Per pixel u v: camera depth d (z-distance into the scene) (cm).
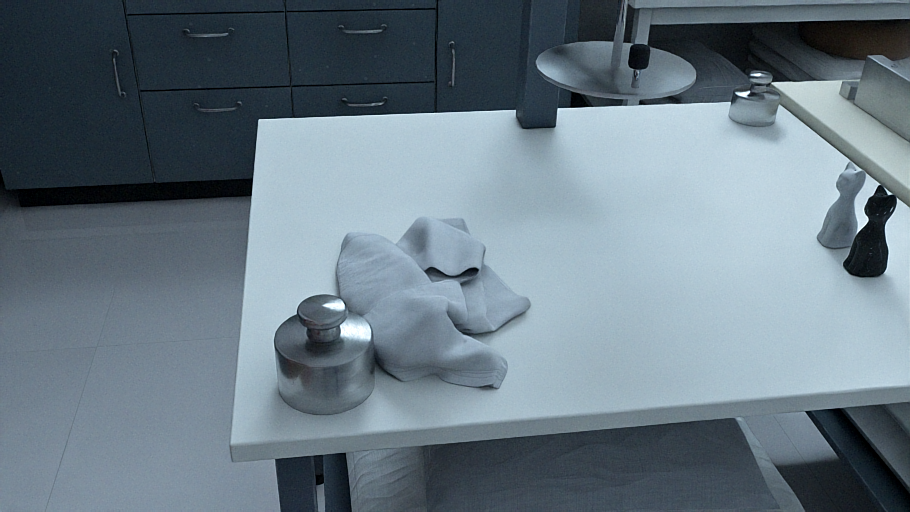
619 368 94.1
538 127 149.3
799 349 97.7
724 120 154.4
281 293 104.9
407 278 101.7
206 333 226.9
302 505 96.8
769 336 99.7
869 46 290.0
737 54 359.5
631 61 101.2
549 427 88.0
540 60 110.9
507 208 124.5
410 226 114.9
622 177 134.0
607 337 98.8
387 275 102.6
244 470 186.0
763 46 325.0
